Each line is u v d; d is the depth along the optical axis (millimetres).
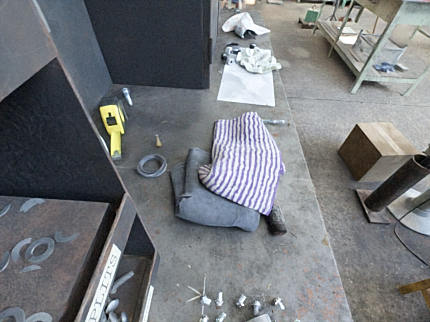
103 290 144
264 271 300
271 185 348
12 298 132
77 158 145
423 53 3348
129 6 462
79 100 110
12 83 72
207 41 508
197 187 338
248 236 332
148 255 300
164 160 418
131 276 280
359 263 1235
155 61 549
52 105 112
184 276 292
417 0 1781
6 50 70
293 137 488
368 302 1109
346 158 1732
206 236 329
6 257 147
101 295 141
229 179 320
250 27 862
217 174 317
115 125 446
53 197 188
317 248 324
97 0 457
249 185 331
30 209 171
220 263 305
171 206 361
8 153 145
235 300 276
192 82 588
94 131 125
